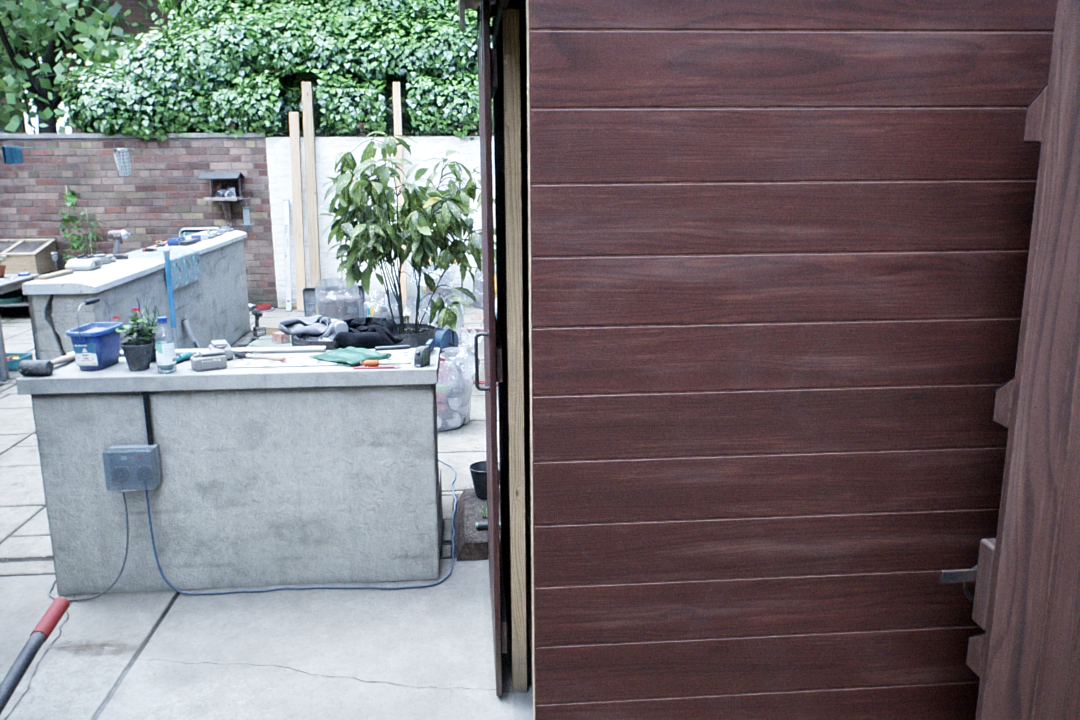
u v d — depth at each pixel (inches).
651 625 66.26
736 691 68.05
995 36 58.71
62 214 369.11
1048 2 58.50
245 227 386.13
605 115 57.88
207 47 364.55
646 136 58.38
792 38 57.73
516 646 109.33
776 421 63.47
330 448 134.62
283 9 377.15
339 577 139.32
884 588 67.10
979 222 61.41
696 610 66.27
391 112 387.56
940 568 67.10
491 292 97.92
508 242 98.40
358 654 119.53
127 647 121.47
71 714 107.23
